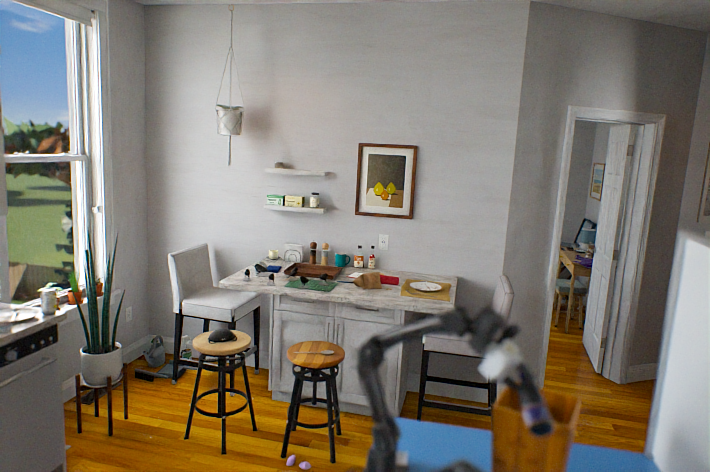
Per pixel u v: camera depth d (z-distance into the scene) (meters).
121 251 3.924
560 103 3.528
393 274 3.649
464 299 3.695
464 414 3.582
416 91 3.557
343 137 3.724
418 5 3.470
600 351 4.328
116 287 3.904
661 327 4.263
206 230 4.092
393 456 1.557
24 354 2.359
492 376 1.390
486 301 3.661
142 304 4.240
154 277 4.268
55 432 2.588
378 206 3.728
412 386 3.868
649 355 4.271
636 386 4.164
